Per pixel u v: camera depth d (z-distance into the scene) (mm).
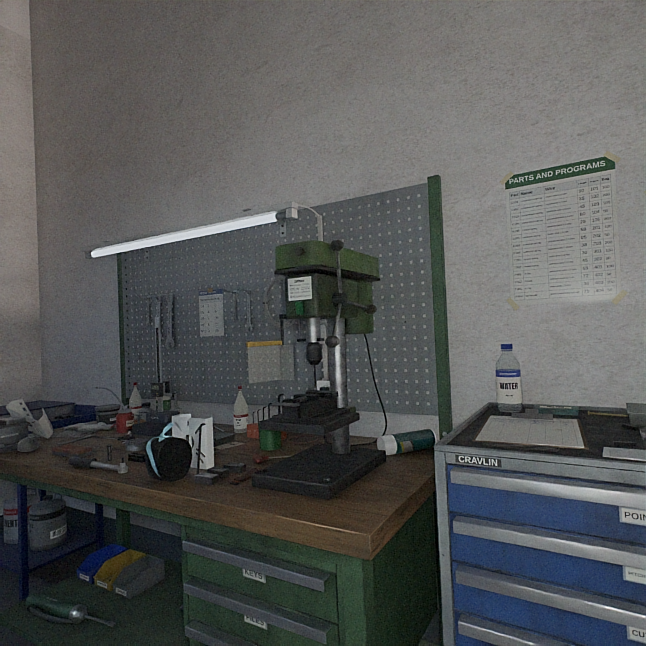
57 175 2785
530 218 1434
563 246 1388
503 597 898
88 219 2627
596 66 1345
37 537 2330
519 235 1451
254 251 1947
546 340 1413
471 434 1084
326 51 1813
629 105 1304
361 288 1435
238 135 2049
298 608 1031
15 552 2329
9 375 2730
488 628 891
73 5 2689
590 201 1352
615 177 1320
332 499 1083
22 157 2852
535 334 1429
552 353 1405
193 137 2193
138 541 2409
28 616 1804
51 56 2810
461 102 1544
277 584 1061
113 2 2499
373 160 1711
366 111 1725
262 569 1048
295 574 1002
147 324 2280
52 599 1817
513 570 888
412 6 1632
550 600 830
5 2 2817
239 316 1991
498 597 902
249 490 1170
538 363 1425
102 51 2551
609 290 1328
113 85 2504
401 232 1607
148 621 1734
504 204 1475
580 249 1365
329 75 1807
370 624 949
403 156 1650
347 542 911
